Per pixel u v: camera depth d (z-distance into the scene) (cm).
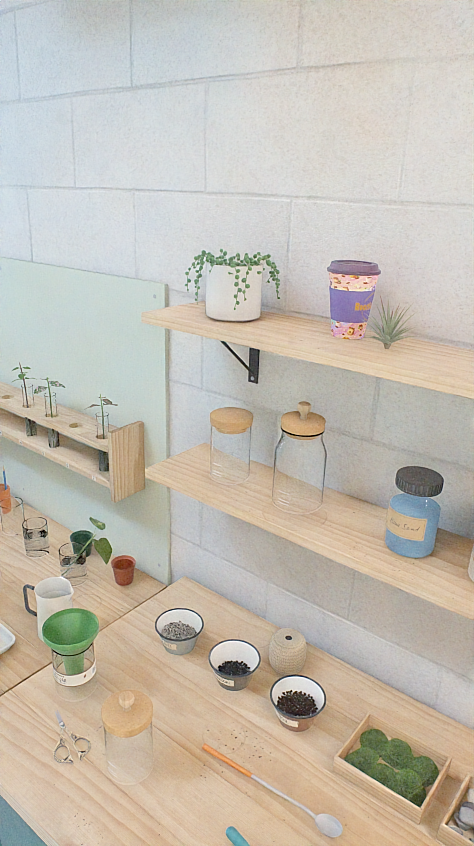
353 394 108.4
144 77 118.9
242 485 116.8
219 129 111.1
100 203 136.6
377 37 88.8
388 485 108.8
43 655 132.2
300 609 131.1
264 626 134.9
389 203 94.8
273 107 102.9
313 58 96.0
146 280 133.2
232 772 100.3
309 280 107.8
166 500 148.1
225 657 122.4
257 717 111.3
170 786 97.5
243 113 106.9
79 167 137.9
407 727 109.9
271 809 94.2
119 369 146.0
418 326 88.4
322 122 98.1
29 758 101.2
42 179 147.5
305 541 100.4
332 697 116.3
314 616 129.0
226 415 114.9
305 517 106.2
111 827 90.5
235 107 107.6
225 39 105.1
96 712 111.1
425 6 83.4
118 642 128.6
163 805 94.3
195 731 107.9
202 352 129.0
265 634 132.5
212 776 99.5
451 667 110.5
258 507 109.1
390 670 119.8
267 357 118.4
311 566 125.7
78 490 172.3
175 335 132.7
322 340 94.5
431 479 92.6
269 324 104.1
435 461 101.7
